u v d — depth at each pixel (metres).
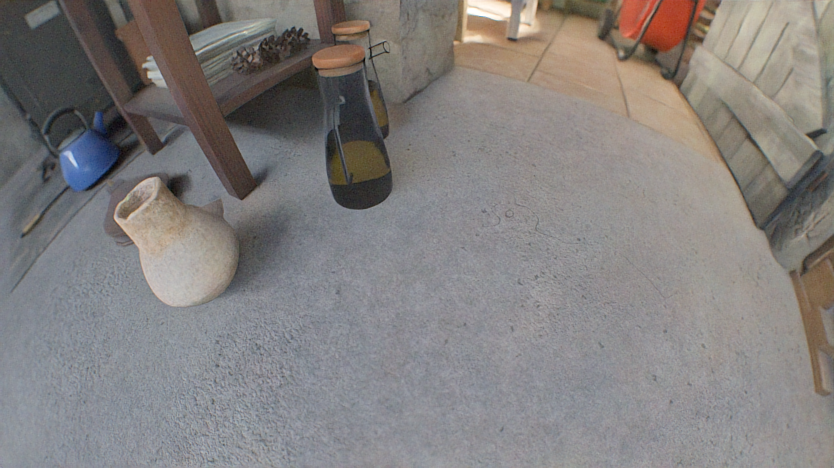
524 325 0.329
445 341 0.322
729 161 0.532
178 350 0.309
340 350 0.317
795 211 0.312
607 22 1.161
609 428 0.249
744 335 0.285
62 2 0.221
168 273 0.256
